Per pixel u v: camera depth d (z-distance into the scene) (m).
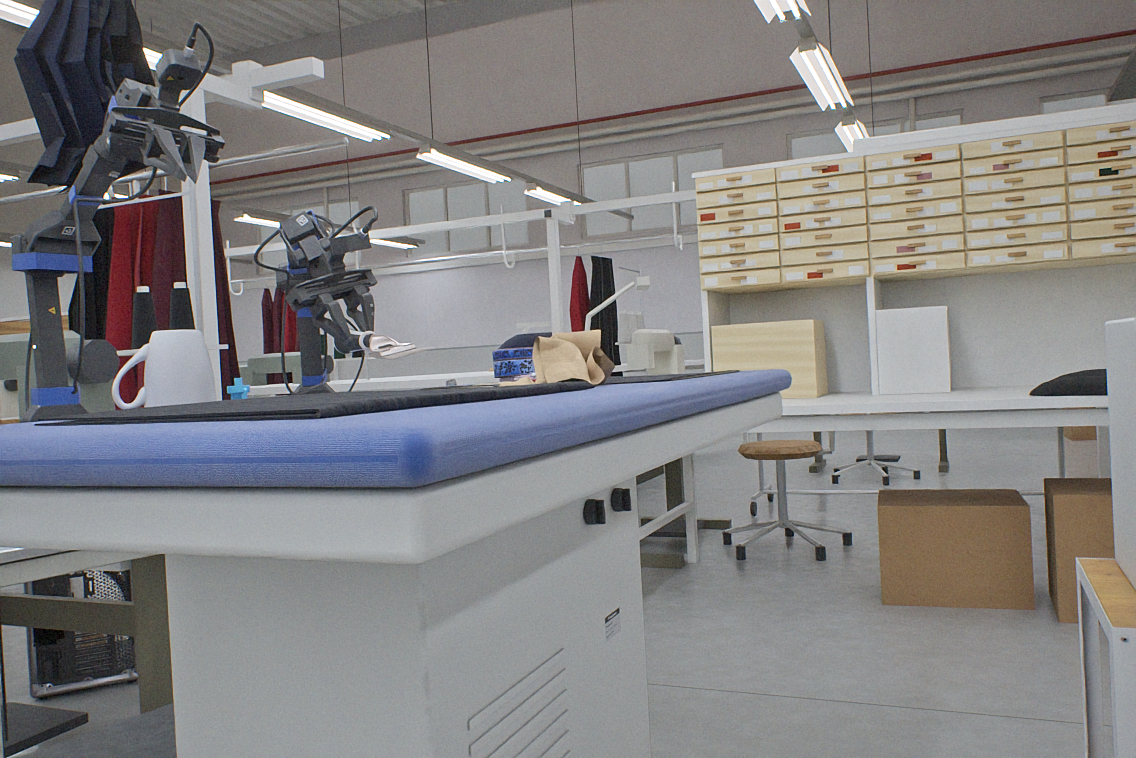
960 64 11.515
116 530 0.742
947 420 2.956
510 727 1.183
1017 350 3.662
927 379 3.433
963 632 2.971
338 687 1.057
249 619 1.105
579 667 1.394
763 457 4.237
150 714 1.727
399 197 14.781
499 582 1.173
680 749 2.201
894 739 2.193
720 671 2.728
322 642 1.064
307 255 1.405
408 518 0.635
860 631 3.040
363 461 0.622
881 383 3.498
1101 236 3.181
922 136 3.614
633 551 1.636
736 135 12.638
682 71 12.903
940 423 2.964
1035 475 6.278
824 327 3.950
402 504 0.635
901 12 11.763
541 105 13.759
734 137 12.649
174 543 0.718
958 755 2.089
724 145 12.707
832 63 6.123
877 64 11.896
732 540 4.638
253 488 0.695
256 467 0.659
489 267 14.191
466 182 14.388
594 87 13.421
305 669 1.075
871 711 2.368
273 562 1.088
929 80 11.542
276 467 0.652
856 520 4.995
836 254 3.526
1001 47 11.329
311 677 1.072
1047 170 3.240
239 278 16.114
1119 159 3.178
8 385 5.946
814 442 4.338
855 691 2.512
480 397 0.949
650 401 1.044
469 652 1.097
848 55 12.032
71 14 1.553
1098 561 1.694
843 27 12.044
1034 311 3.634
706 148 12.888
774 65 12.406
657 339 4.539
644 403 1.023
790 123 12.350
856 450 8.392
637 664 1.629
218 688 1.128
